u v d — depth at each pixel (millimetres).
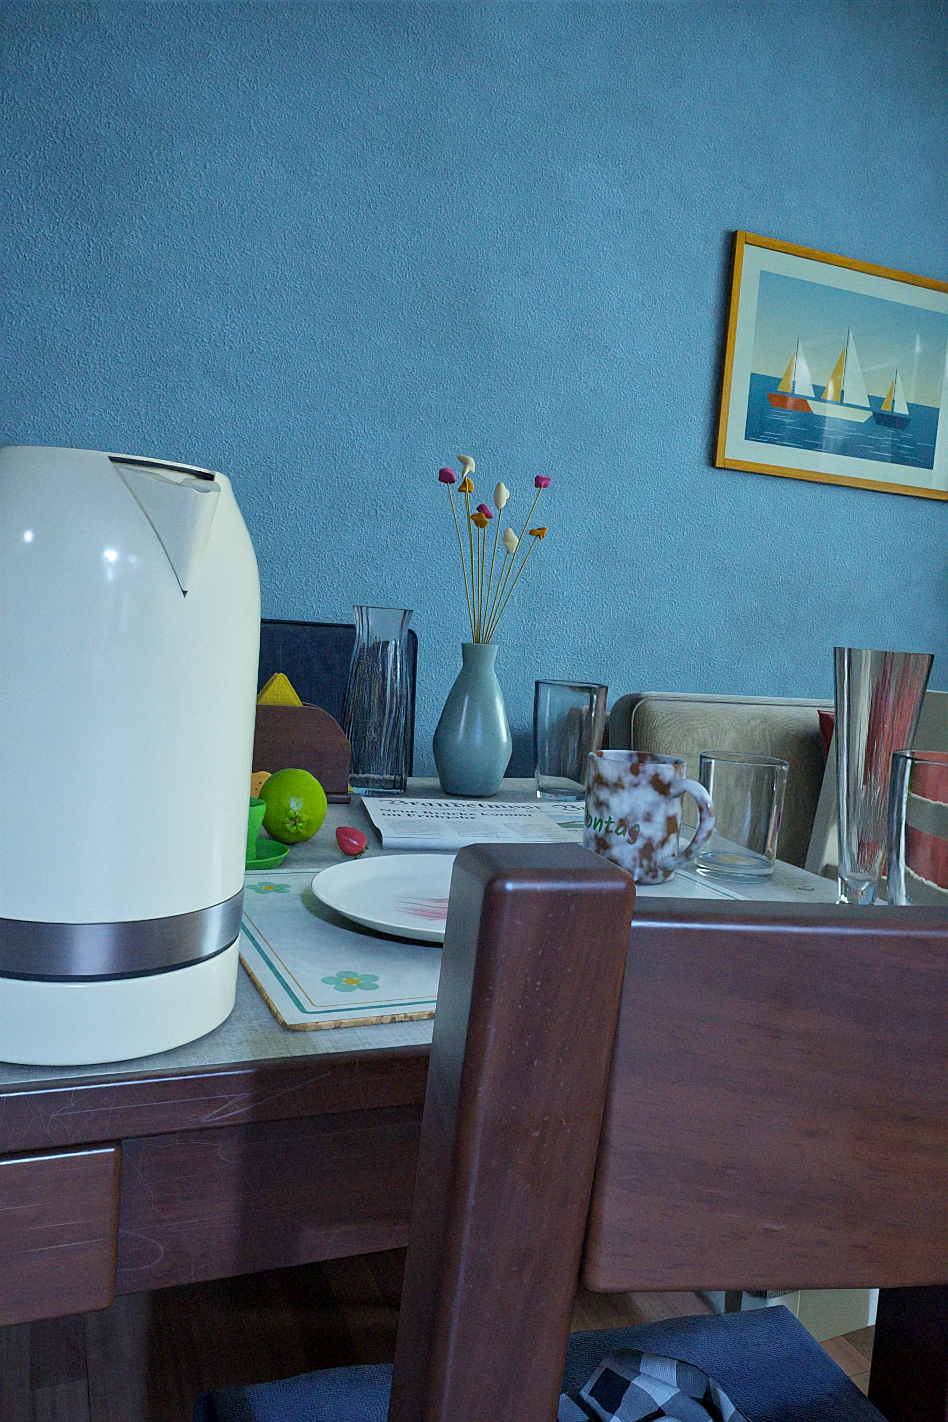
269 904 701
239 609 478
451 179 2031
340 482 2009
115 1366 1293
